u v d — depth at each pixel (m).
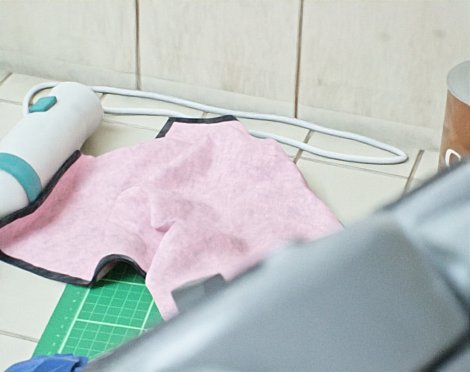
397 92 1.158
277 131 1.195
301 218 1.057
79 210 1.082
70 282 0.999
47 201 1.069
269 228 1.050
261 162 1.086
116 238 1.011
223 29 1.181
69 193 1.100
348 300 0.212
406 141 1.182
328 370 0.206
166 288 0.973
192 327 0.207
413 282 0.223
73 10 1.222
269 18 1.160
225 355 0.204
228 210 1.073
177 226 0.999
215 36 1.187
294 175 1.079
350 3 1.127
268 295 0.208
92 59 1.244
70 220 1.070
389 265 0.221
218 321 0.206
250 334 0.205
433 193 0.271
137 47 1.223
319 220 1.053
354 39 1.144
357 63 1.156
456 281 0.245
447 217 0.260
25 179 1.037
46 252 1.033
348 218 1.084
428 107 1.156
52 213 1.078
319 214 1.055
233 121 1.174
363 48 1.146
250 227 1.054
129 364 0.209
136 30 1.213
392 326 0.214
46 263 1.023
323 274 0.212
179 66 1.217
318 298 0.209
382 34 1.133
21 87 1.253
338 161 1.156
